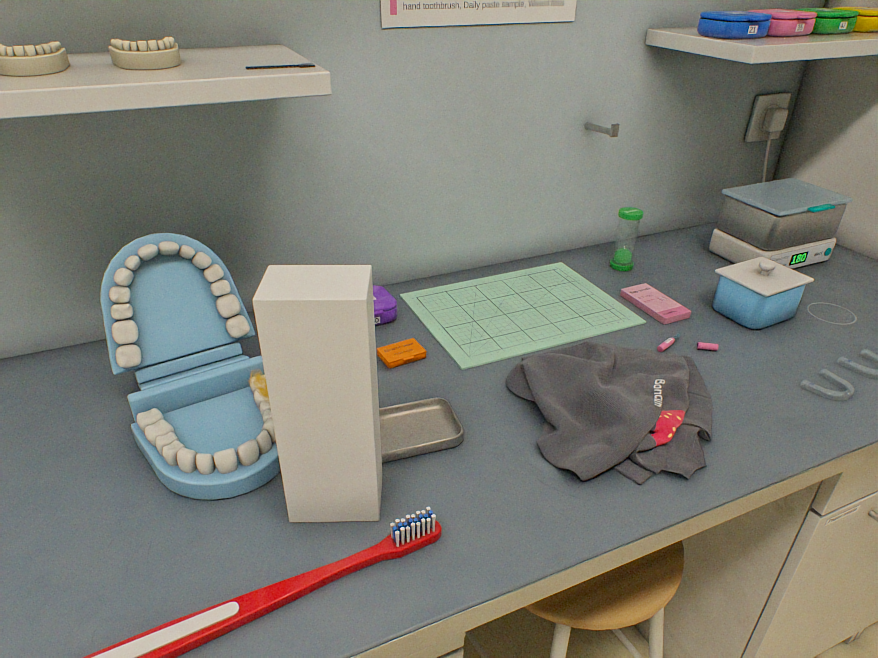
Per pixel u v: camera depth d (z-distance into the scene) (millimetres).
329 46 800
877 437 708
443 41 858
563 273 1048
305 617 509
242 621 499
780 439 702
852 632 1221
